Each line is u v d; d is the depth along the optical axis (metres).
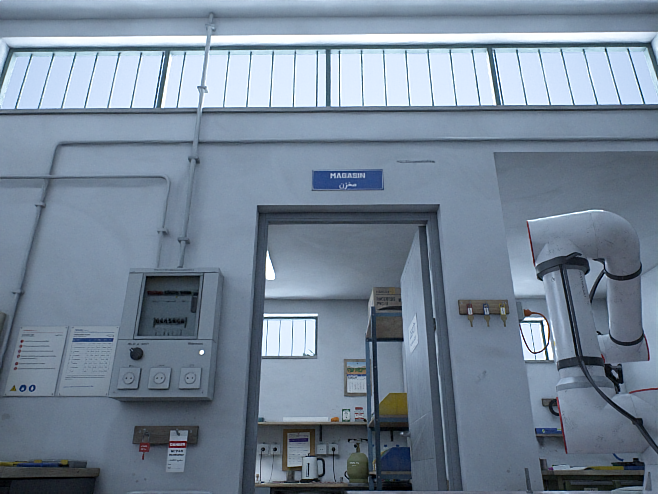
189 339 2.185
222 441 2.118
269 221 2.612
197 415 2.160
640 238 4.013
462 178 2.604
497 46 3.058
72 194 2.591
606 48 3.056
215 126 2.748
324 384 5.087
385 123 2.744
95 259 2.448
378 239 4.028
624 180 3.216
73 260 2.447
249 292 2.374
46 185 2.593
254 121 2.758
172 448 2.061
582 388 1.075
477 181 2.596
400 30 3.006
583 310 1.147
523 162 2.754
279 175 2.623
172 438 2.076
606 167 3.078
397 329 4.353
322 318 5.355
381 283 4.967
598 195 3.390
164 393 2.090
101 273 2.419
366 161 2.651
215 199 2.571
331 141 2.682
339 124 2.745
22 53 3.091
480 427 2.130
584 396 1.068
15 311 2.350
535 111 2.765
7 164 2.666
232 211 2.543
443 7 2.993
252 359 2.331
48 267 2.434
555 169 3.098
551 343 5.226
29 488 1.617
